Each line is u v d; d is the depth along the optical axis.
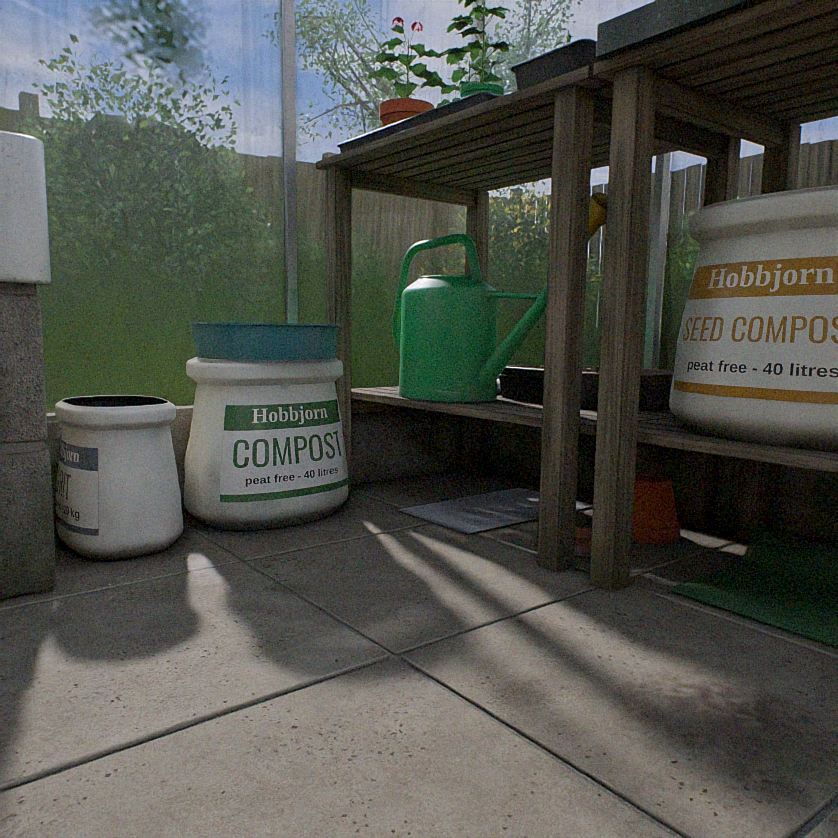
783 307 0.955
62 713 0.752
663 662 0.883
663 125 1.268
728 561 1.280
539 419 1.273
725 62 1.026
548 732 0.725
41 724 0.732
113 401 1.419
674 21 0.947
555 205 1.154
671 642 0.940
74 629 0.958
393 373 1.956
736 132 1.222
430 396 1.532
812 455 0.915
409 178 1.802
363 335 1.882
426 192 1.845
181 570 1.191
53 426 1.404
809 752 0.702
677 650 0.917
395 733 0.721
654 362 1.665
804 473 1.361
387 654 0.895
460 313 1.489
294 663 0.866
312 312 1.781
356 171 1.711
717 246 1.043
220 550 1.300
